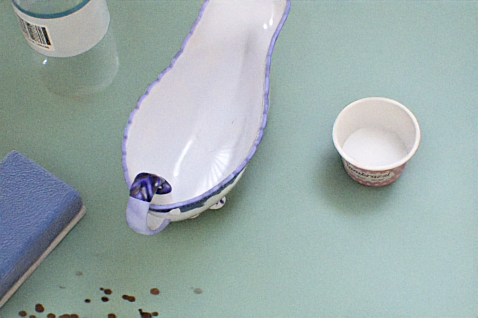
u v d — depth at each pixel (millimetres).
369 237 792
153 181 702
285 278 780
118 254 799
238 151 808
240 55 820
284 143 837
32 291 789
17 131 859
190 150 816
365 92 855
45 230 780
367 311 764
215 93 826
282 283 778
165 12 909
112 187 828
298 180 820
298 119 847
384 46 876
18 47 901
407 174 816
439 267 777
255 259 789
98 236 807
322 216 803
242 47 817
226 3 809
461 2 893
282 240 796
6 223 781
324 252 788
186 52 791
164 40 894
